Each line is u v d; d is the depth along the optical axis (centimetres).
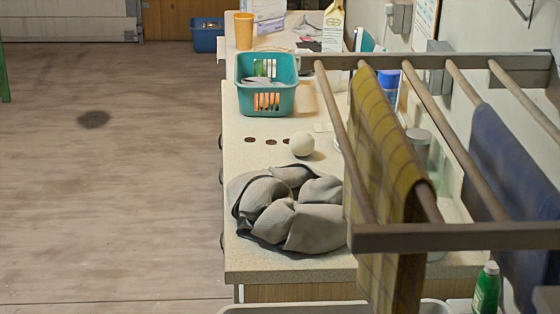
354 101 127.2
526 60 133.6
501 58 133.1
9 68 507.3
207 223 342.2
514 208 99.7
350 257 165.8
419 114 219.4
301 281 162.9
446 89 199.2
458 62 132.8
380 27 286.9
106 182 373.3
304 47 302.1
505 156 102.1
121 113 446.7
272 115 229.8
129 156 398.4
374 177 110.6
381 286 105.5
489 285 149.5
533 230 82.6
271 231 165.8
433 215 86.2
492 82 135.3
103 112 447.4
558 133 106.2
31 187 367.3
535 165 96.3
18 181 372.2
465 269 164.7
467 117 187.0
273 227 165.4
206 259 317.4
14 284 299.4
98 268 310.0
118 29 553.0
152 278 304.9
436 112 111.8
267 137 218.1
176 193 365.3
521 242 83.1
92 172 382.0
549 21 139.7
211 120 440.8
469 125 185.6
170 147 408.7
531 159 97.8
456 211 184.0
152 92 476.0
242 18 291.1
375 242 81.7
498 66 129.4
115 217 344.9
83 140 413.9
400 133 103.7
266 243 169.4
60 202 355.5
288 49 299.7
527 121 150.4
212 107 457.4
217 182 375.8
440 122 109.1
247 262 163.2
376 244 81.8
